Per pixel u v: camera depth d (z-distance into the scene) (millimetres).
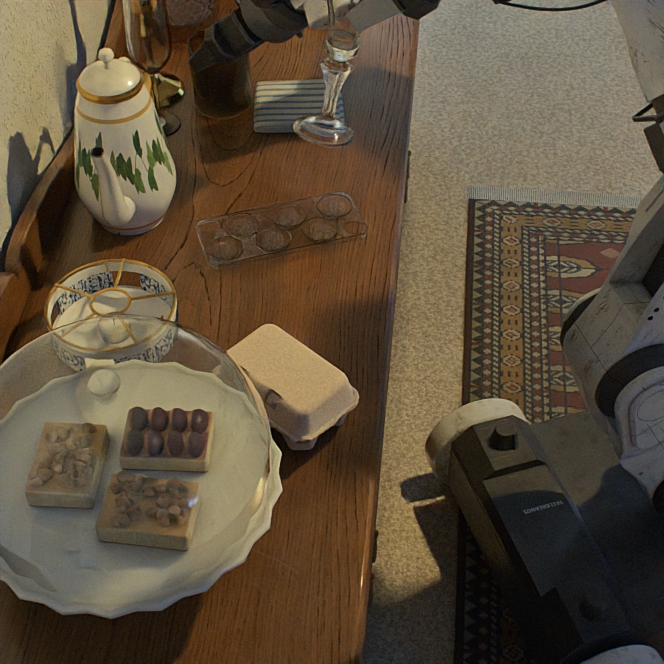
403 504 2299
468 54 3352
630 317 1647
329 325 1431
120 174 1456
